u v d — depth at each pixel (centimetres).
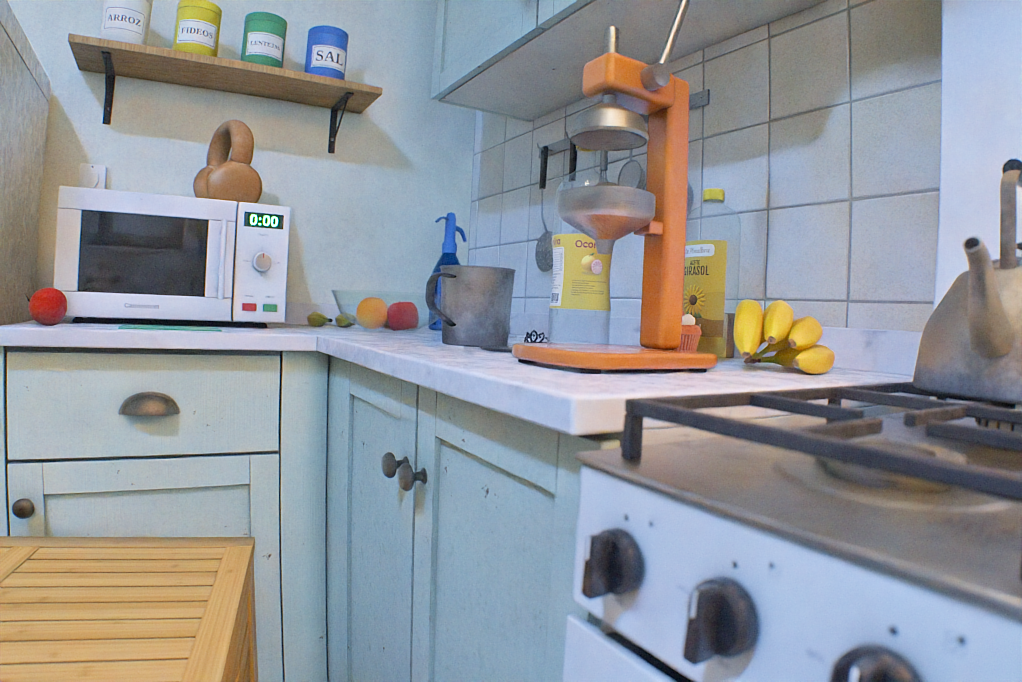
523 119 162.3
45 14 130.9
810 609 25.9
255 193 139.4
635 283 127.4
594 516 39.8
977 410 41.5
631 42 110.8
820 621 25.4
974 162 65.2
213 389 105.4
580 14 101.0
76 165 137.4
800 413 41.5
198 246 119.0
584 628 39.7
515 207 170.4
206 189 138.1
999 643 19.1
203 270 119.7
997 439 30.2
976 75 65.2
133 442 98.6
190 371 103.2
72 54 134.9
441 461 72.2
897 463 24.3
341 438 107.5
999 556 22.5
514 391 51.0
